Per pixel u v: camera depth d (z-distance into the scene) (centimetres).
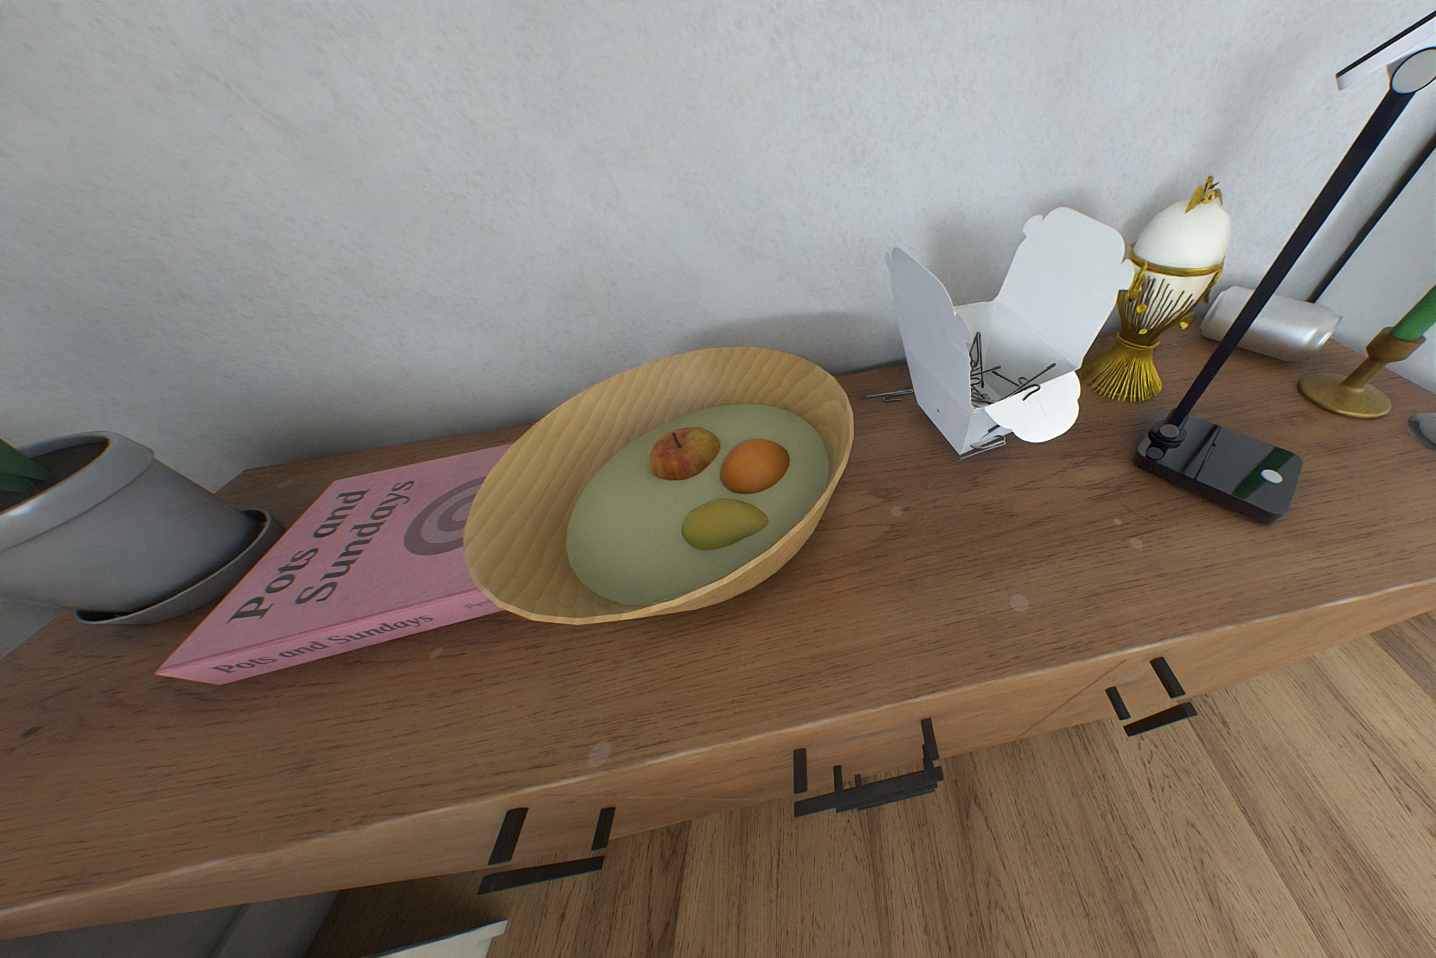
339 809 24.1
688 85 31.8
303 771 25.5
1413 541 31.8
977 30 32.6
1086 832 77.8
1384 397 42.3
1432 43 18.5
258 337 39.0
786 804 83.4
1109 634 28.3
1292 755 84.0
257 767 25.8
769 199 38.5
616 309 43.3
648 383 38.3
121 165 29.4
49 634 33.3
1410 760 82.3
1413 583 29.5
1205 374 32.2
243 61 27.1
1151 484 37.2
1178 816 78.6
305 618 29.1
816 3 29.9
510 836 29.3
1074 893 72.5
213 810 24.4
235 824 23.9
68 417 41.0
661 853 79.4
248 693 29.0
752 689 27.3
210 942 64.6
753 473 32.7
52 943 53.2
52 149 28.3
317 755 26.1
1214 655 40.8
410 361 43.2
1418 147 46.7
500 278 39.1
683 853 79.2
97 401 40.4
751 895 74.7
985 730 52.5
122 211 31.1
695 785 39.5
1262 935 68.0
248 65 27.2
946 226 43.4
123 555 30.2
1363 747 84.2
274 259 34.9
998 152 39.2
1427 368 48.7
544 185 34.7
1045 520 35.2
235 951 65.7
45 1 24.1
